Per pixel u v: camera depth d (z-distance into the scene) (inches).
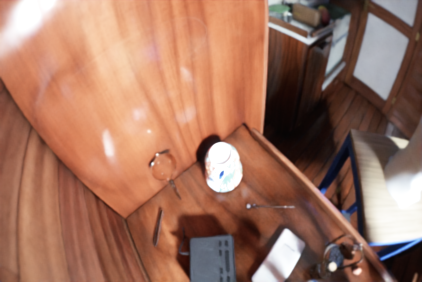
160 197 20.83
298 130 65.67
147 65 12.68
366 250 12.29
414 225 12.22
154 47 12.25
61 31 7.28
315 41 40.87
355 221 42.91
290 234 15.75
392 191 15.61
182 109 17.24
